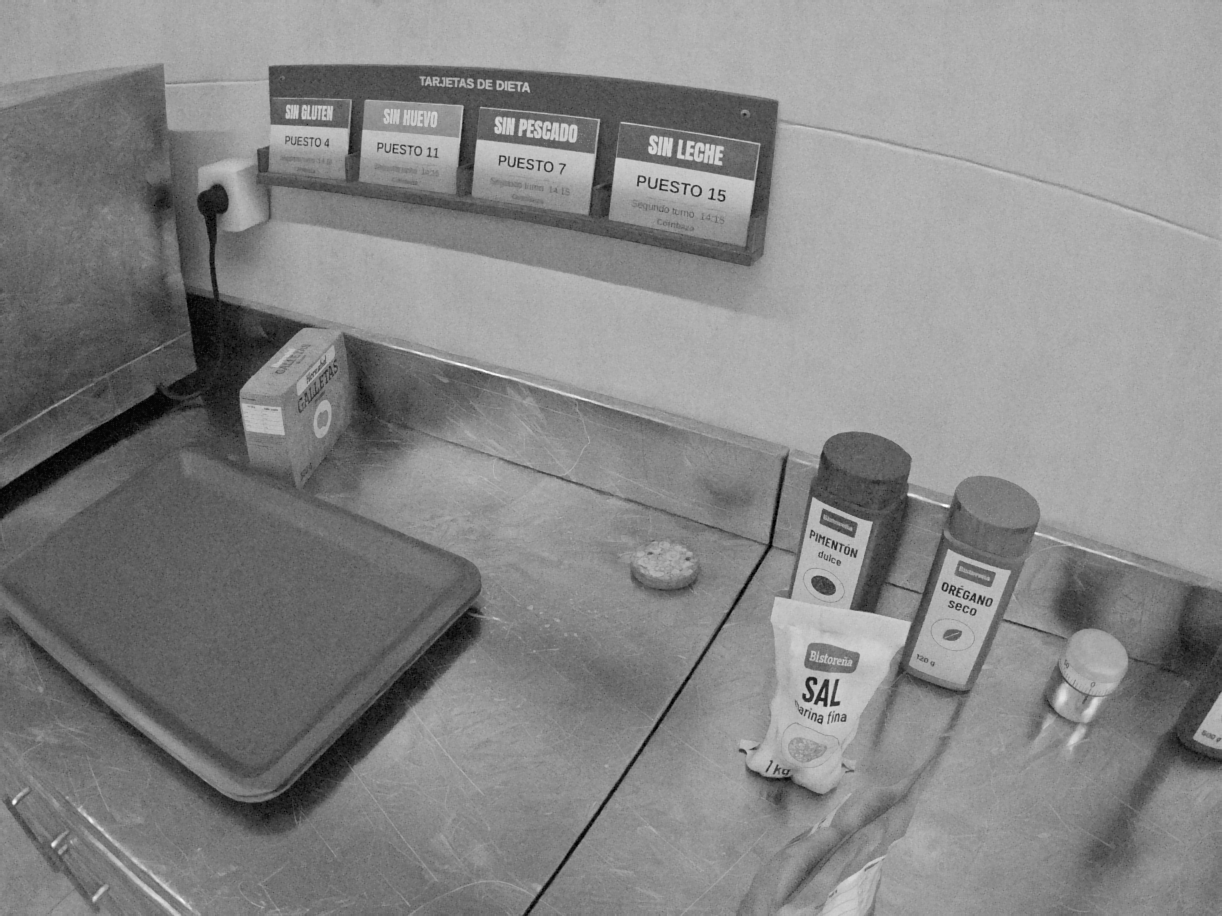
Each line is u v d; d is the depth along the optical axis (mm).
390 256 926
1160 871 498
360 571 761
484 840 548
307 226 963
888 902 507
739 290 760
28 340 807
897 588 789
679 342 813
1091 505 687
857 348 733
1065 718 643
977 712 654
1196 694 595
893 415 745
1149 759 595
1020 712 652
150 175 896
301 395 858
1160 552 669
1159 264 568
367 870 518
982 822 559
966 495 625
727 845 552
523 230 834
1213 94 481
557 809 575
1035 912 486
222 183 925
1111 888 493
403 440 973
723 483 830
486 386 911
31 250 775
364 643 685
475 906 503
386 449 956
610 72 714
